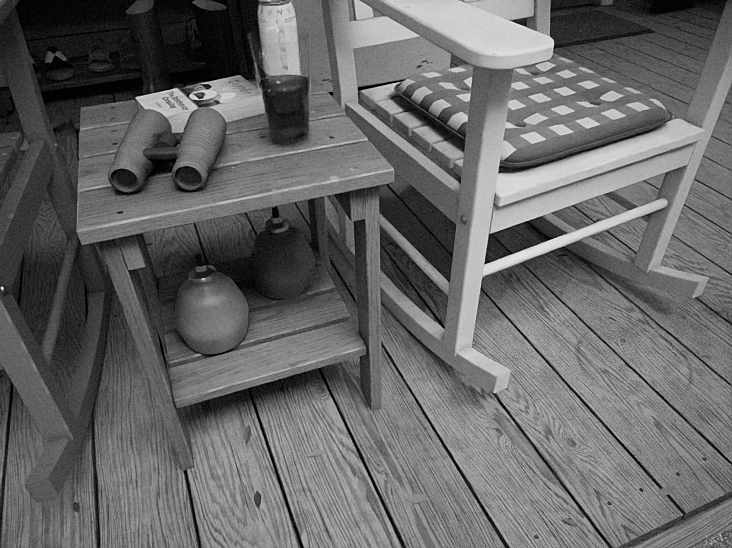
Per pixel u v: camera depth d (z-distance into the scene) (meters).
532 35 0.725
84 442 1.054
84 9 2.434
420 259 1.131
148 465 1.014
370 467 1.005
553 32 2.941
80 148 0.848
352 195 0.810
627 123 1.007
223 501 0.959
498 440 1.044
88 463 1.019
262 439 1.054
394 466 1.006
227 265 1.196
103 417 1.098
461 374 1.169
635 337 1.244
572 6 3.386
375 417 1.088
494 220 0.928
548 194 0.958
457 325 1.047
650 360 1.191
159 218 0.705
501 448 1.031
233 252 1.510
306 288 1.115
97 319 1.246
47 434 0.925
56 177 1.140
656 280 1.274
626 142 1.024
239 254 1.503
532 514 0.933
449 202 0.958
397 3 0.829
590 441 1.040
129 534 0.917
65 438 0.935
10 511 0.950
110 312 1.333
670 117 1.050
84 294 1.387
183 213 0.713
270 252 1.050
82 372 1.113
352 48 1.158
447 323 1.079
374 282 0.916
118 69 2.353
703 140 1.096
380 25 1.177
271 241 1.056
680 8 3.218
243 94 0.922
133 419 1.093
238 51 2.425
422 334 1.200
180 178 0.734
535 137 0.952
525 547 0.891
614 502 0.947
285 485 0.980
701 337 1.241
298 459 1.019
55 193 1.158
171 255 1.504
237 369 0.970
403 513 0.938
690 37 2.888
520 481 0.980
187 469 1.007
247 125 0.903
